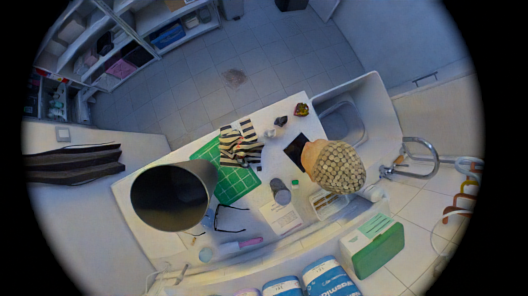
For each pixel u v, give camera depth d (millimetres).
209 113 1549
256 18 1598
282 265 339
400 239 244
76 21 598
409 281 173
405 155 683
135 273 493
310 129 660
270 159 654
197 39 1583
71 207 367
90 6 690
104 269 358
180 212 457
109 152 699
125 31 999
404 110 640
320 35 1595
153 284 538
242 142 578
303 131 659
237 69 1569
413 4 602
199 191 546
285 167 653
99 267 342
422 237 253
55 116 986
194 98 1555
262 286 335
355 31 1391
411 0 595
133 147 979
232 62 1572
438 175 393
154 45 1478
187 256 632
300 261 340
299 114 594
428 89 447
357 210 578
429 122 499
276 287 303
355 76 1577
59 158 370
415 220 325
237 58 1574
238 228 641
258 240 604
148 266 595
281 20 1599
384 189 587
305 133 659
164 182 504
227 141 585
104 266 368
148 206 400
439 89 388
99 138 684
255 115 661
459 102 303
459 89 286
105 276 340
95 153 602
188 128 1542
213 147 651
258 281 336
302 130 659
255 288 331
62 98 1078
